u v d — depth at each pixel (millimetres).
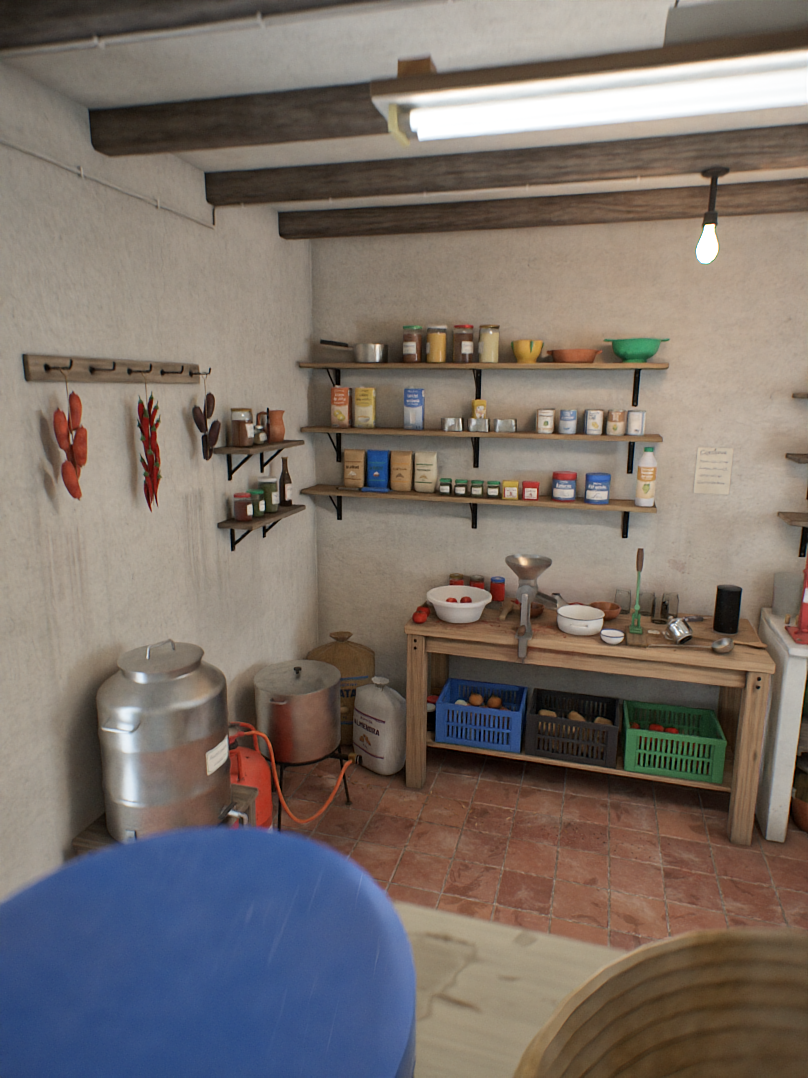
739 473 3158
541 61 1136
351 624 3834
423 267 3354
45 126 1868
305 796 3202
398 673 3814
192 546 2654
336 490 3498
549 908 2536
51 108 1884
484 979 417
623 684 3489
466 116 1199
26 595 1902
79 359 2004
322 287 3508
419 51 1632
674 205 2715
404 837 2919
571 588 3465
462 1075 360
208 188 2583
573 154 2235
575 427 3134
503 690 3465
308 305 3512
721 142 2121
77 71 1768
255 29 1543
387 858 2790
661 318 3118
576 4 1432
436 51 1631
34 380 1856
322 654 3581
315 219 3102
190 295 2536
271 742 2862
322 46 1614
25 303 1838
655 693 3454
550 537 3443
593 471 3327
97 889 331
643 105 1133
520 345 3126
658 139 2164
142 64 1721
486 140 2206
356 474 3535
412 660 3147
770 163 2107
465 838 2918
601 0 1417
